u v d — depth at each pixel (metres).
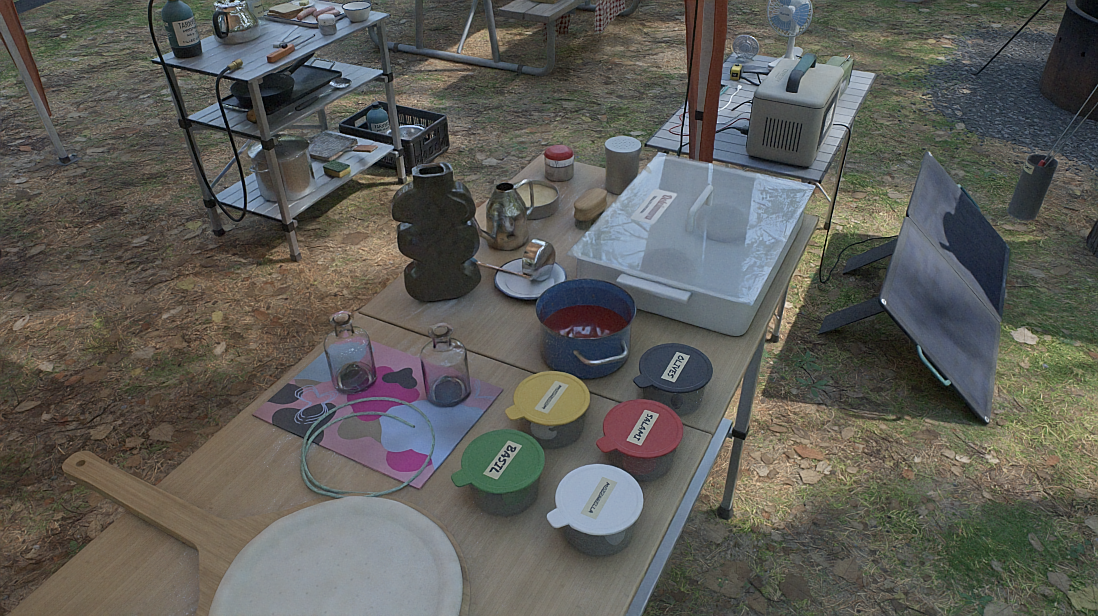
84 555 0.948
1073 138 3.744
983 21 5.125
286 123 2.793
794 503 2.065
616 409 1.054
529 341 1.258
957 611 1.812
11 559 1.954
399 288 1.377
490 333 1.275
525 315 1.311
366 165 3.247
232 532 0.959
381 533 0.953
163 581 0.919
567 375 1.108
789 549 1.950
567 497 0.940
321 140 3.437
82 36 5.125
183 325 2.693
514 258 1.446
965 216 2.864
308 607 0.876
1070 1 4.003
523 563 0.934
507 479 0.963
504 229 1.439
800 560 1.928
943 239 2.655
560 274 1.381
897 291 2.293
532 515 0.989
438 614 0.857
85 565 0.937
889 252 2.768
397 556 0.928
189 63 2.664
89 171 3.611
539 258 1.340
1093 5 4.188
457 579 0.891
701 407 1.136
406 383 1.179
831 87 2.173
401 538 0.947
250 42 2.821
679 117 2.494
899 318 2.229
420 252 1.270
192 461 1.066
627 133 3.844
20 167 3.649
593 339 1.129
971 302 2.563
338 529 0.958
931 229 2.633
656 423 1.034
